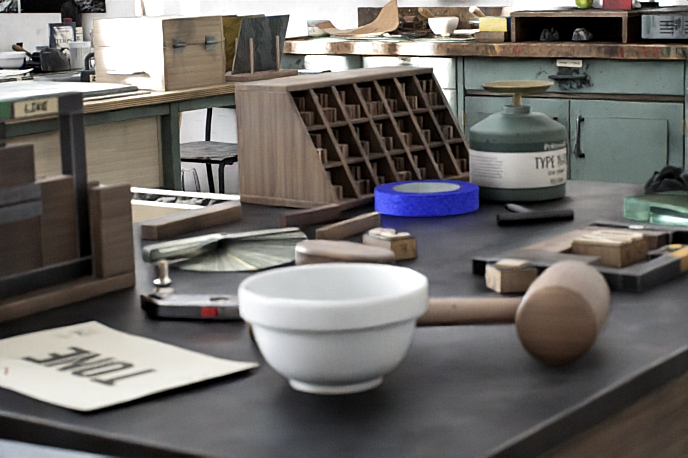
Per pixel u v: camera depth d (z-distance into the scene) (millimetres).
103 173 3609
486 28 5051
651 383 1113
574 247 1471
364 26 5732
